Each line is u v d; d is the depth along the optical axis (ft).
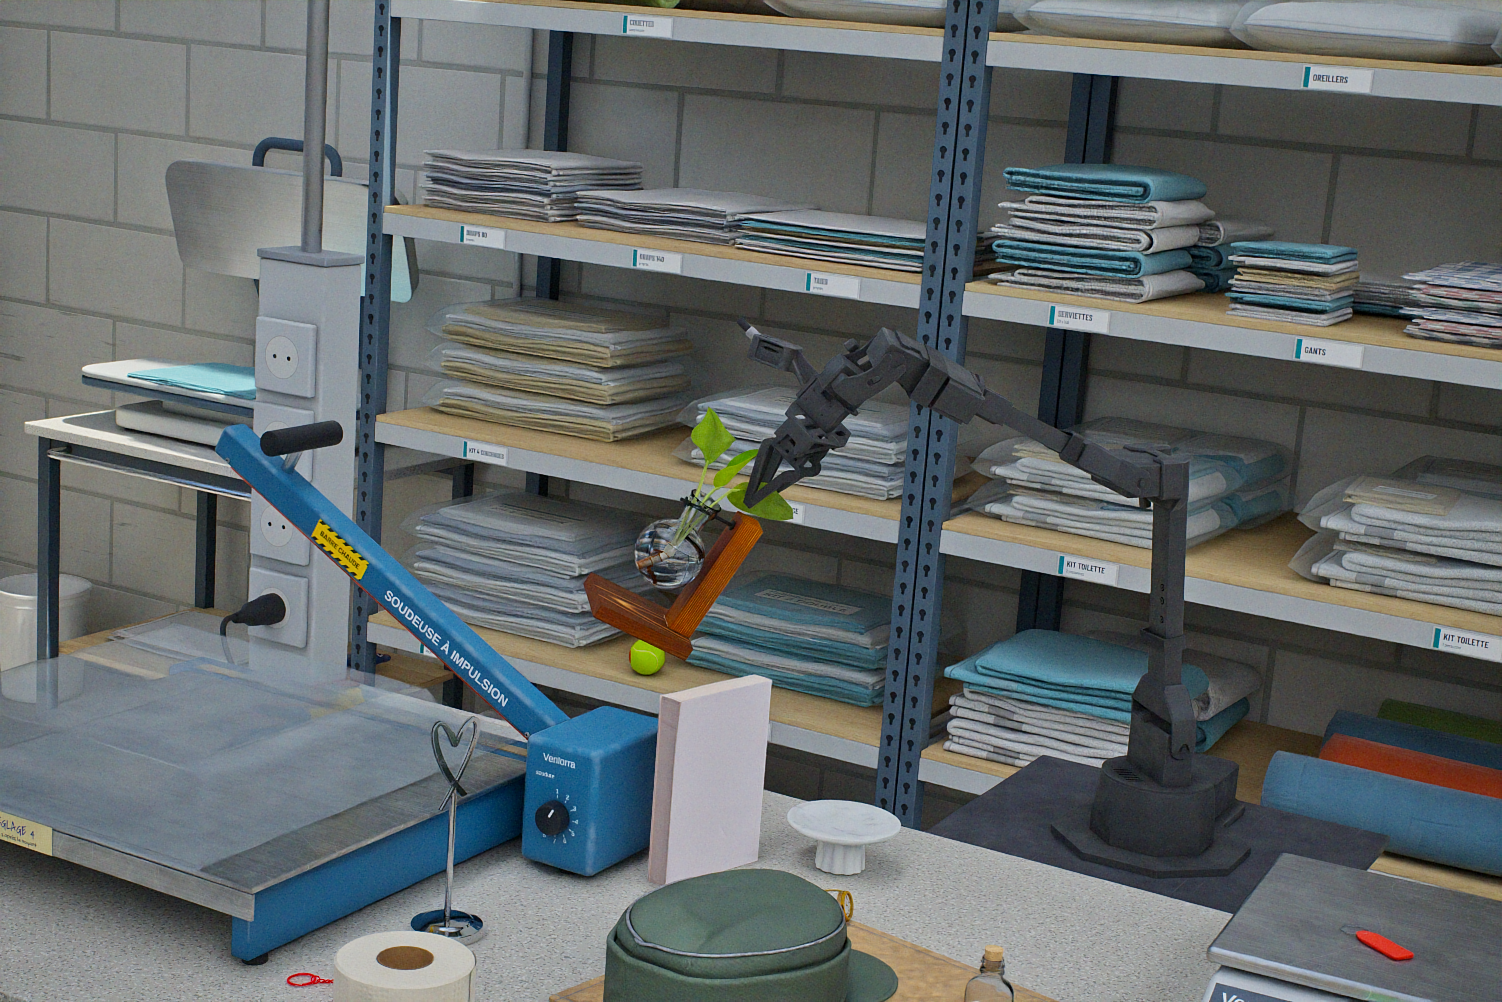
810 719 12.926
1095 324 11.610
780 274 12.509
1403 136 12.694
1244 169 13.173
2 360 18.623
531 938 6.610
